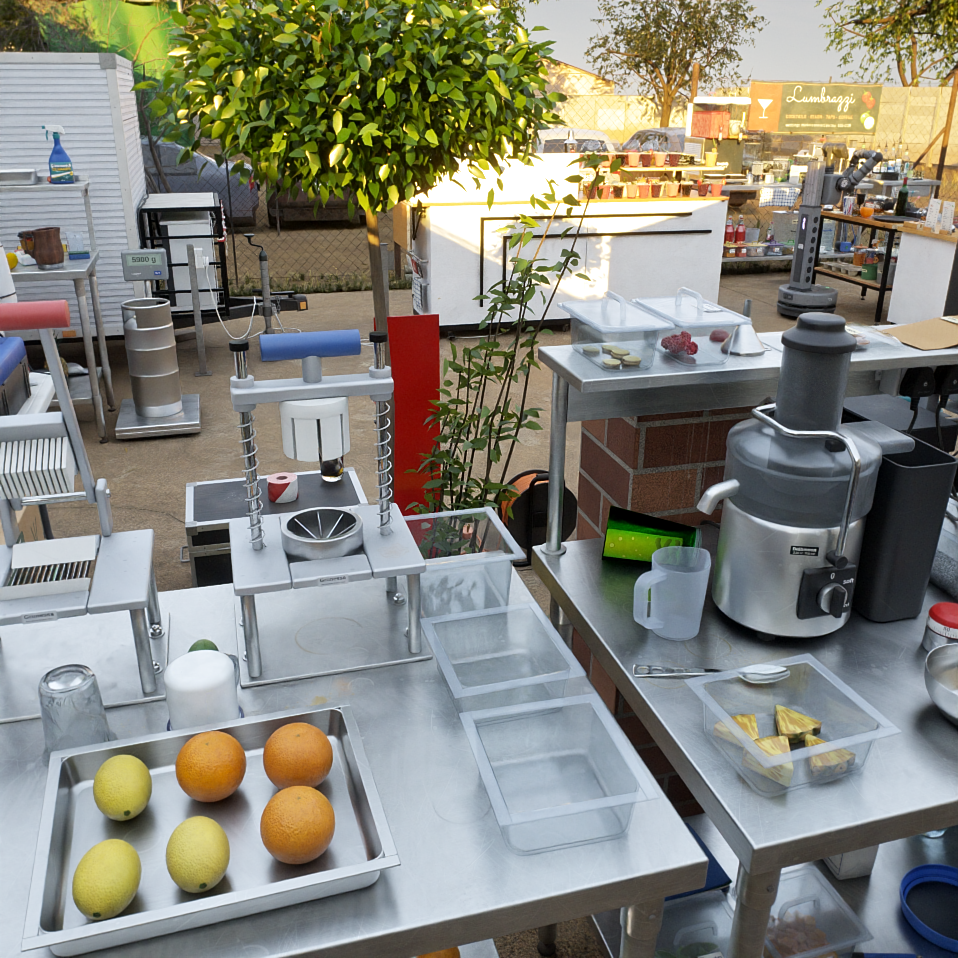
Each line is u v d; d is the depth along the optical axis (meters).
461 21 1.499
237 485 3.186
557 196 6.347
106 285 5.133
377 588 1.393
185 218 5.548
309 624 1.296
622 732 1.092
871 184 8.743
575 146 6.414
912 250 6.552
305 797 0.886
